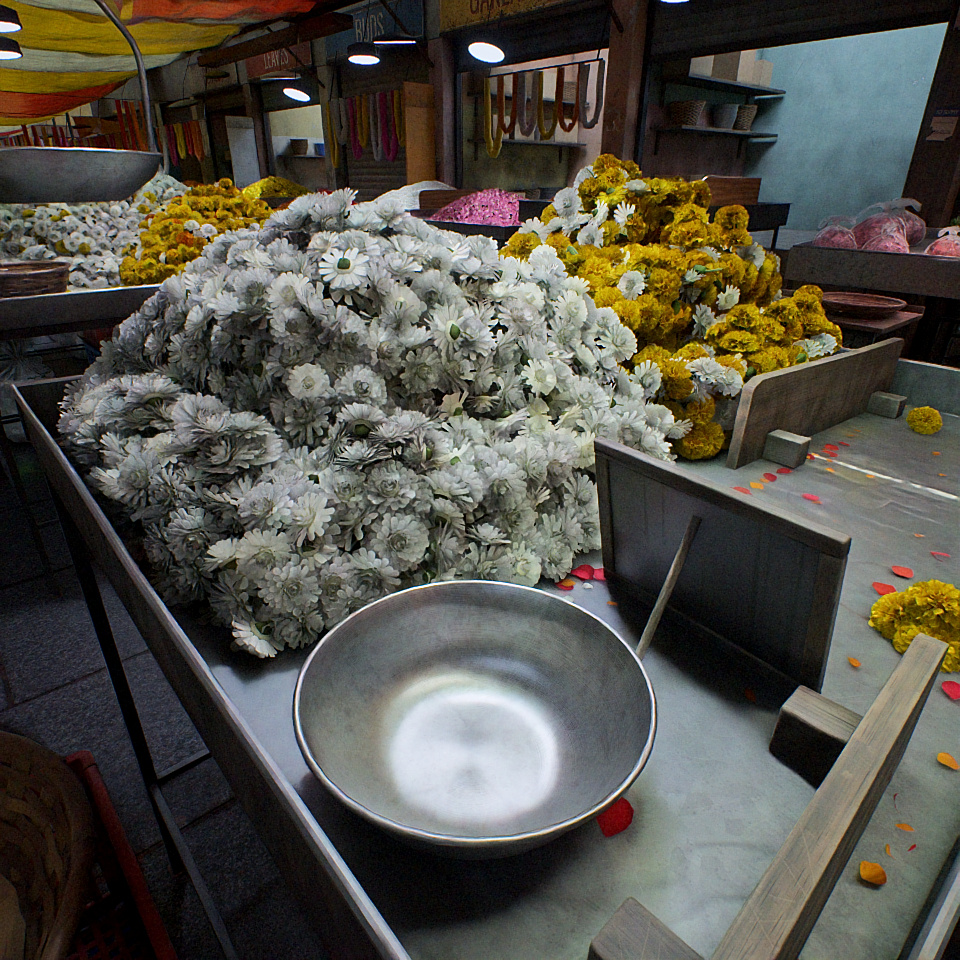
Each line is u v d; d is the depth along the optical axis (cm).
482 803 36.3
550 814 35.3
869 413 109.1
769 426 86.0
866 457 89.6
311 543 47.8
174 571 49.6
